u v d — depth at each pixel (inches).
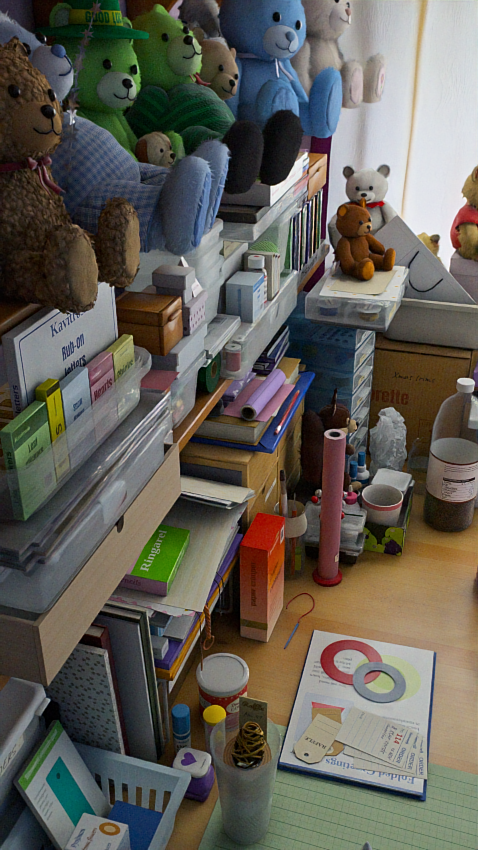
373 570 64.17
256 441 55.14
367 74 67.99
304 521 61.33
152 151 39.09
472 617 59.54
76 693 43.53
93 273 27.84
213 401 50.54
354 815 45.73
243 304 52.79
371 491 67.01
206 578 46.72
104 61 38.22
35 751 41.82
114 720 43.83
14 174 28.59
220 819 45.56
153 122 43.70
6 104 26.71
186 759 46.61
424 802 46.41
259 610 56.24
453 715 51.85
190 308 44.42
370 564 64.81
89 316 32.14
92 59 38.29
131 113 43.86
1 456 31.24
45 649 29.63
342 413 64.29
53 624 29.95
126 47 38.88
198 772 45.88
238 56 53.74
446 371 72.86
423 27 69.20
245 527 56.69
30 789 40.85
